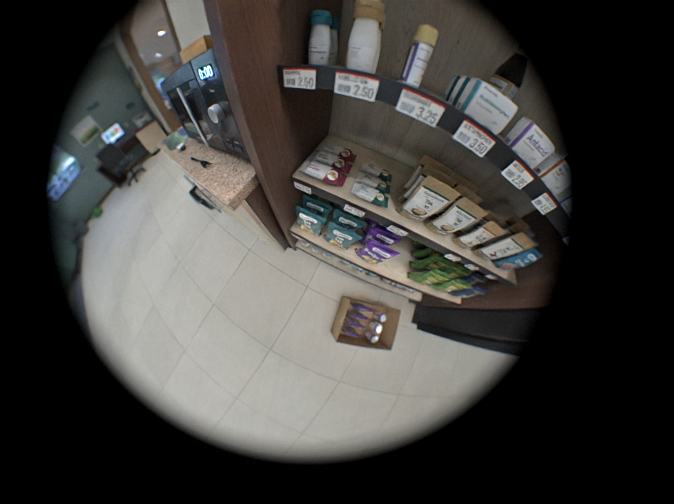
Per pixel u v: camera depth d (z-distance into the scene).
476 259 0.246
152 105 1.441
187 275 0.874
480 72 0.117
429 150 0.383
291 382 0.484
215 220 1.209
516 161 0.064
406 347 0.584
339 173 0.385
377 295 0.868
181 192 1.407
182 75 0.174
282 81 0.186
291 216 0.597
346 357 0.603
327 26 0.129
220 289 0.857
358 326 0.627
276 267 1.000
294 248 0.981
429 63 0.191
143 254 0.884
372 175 0.404
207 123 0.294
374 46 0.108
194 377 0.368
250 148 0.232
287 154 0.343
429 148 0.378
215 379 0.408
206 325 0.666
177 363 0.396
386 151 0.496
